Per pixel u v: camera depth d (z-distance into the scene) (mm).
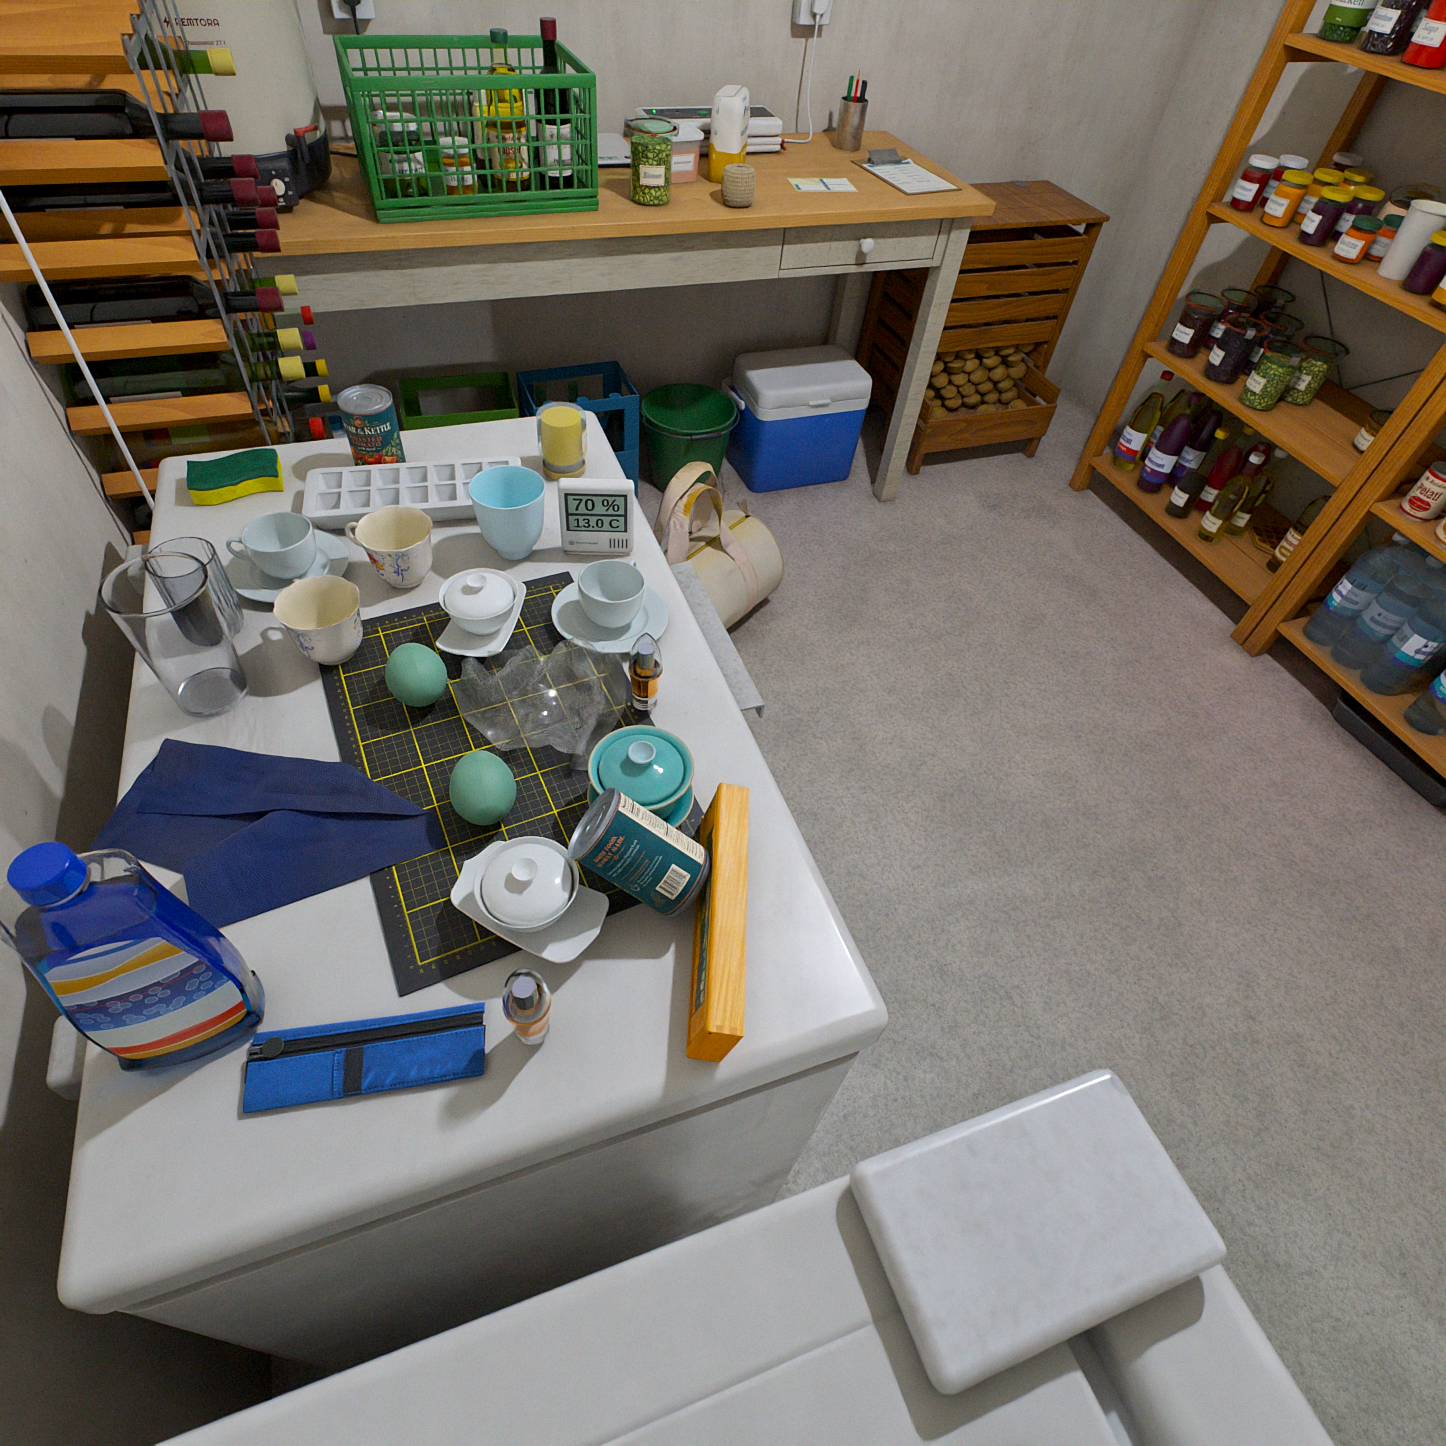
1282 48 1915
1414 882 1834
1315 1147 1451
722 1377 233
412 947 693
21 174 959
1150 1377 243
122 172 988
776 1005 684
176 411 1195
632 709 884
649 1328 239
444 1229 686
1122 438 2593
